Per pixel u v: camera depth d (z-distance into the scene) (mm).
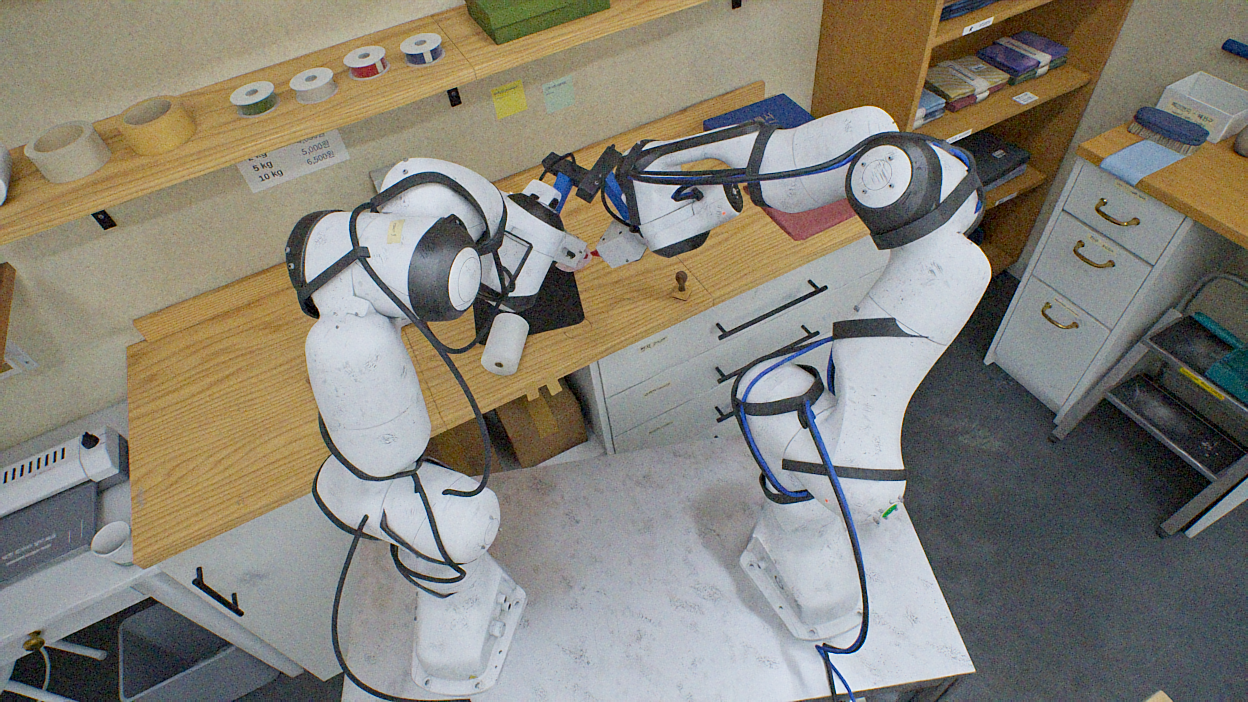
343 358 700
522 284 1104
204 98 1252
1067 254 1877
